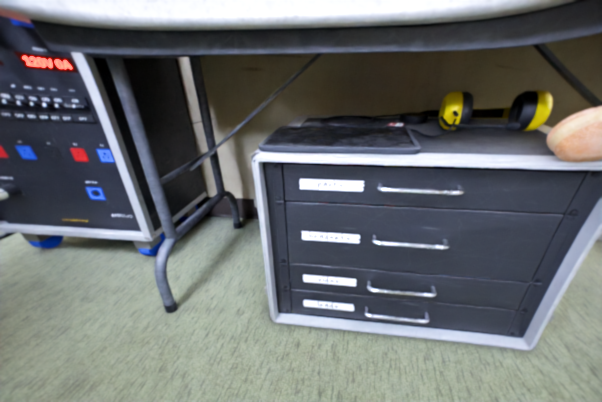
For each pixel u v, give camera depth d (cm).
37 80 77.5
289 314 80.7
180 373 67.8
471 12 36.5
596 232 54.0
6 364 72.9
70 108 79.6
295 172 58.8
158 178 72.4
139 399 63.3
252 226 124.7
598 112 44.1
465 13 36.6
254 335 76.4
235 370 68.1
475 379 65.6
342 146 55.4
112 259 106.1
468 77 92.6
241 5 39.0
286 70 98.9
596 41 86.1
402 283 69.3
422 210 59.1
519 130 68.1
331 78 98.2
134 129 65.5
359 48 44.5
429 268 66.1
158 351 72.9
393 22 38.6
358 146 55.2
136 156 86.8
